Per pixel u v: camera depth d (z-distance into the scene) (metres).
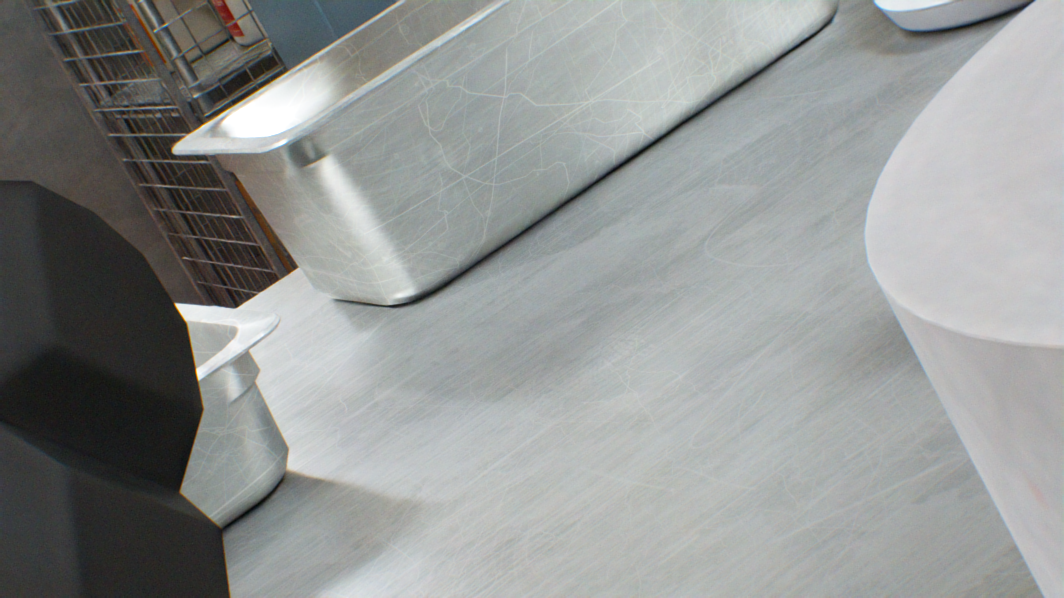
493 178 1.242
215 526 0.084
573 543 0.863
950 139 0.213
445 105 1.229
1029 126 0.206
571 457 0.939
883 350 0.876
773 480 0.824
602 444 0.934
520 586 0.852
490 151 1.241
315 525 1.019
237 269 4.454
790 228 1.050
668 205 1.173
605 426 0.950
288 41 4.035
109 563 0.079
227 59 4.344
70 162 4.723
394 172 1.221
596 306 1.090
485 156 1.240
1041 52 0.222
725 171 1.175
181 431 0.086
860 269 0.962
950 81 0.228
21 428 0.082
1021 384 0.171
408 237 1.228
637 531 0.843
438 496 0.975
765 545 0.782
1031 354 0.167
